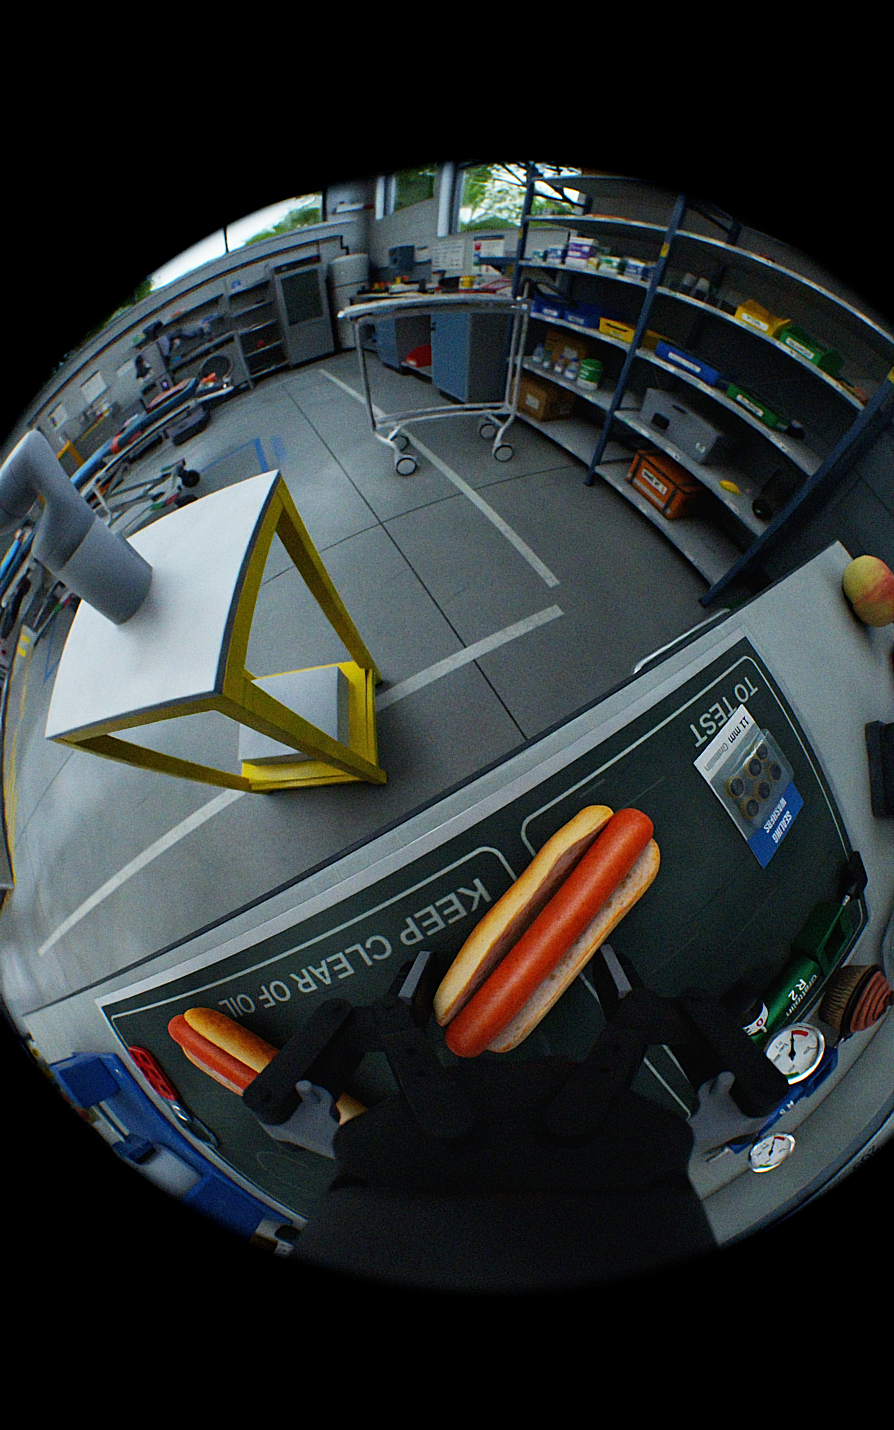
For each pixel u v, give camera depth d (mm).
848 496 651
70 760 880
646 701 182
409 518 1337
